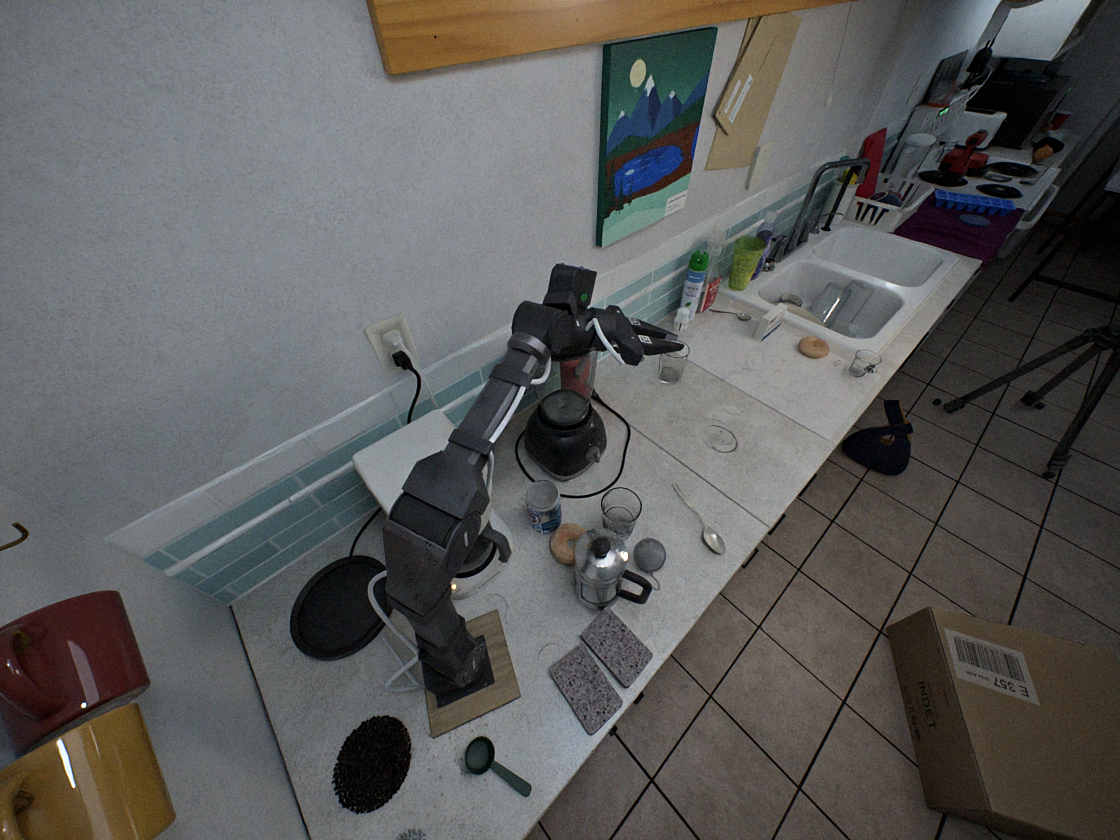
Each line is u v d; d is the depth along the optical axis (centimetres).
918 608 160.2
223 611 76.6
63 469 51.7
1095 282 312.0
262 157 48.8
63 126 38.2
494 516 86.8
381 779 60.5
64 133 38.5
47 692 32.7
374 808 59.0
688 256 128.3
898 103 185.7
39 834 26.8
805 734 135.1
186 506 63.6
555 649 73.0
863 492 195.0
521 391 47.7
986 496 192.4
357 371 72.4
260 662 72.5
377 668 71.6
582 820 122.6
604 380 119.2
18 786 26.0
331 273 60.9
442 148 62.2
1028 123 238.4
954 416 225.5
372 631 73.5
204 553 69.5
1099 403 229.9
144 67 39.5
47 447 49.6
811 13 106.4
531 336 50.0
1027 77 240.9
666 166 96.5
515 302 89.6
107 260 44.7
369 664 72.0
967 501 190.8
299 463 73.1
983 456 207.5
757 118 114.4
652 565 79.3
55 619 34.8
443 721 65.4
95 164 40.7
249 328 57.4
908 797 124.6
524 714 66.8
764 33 96.3
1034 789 106.6
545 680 69.9
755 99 109.0
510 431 107.0
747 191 133.8
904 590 164.8
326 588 79.4
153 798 30.7
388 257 65.4
